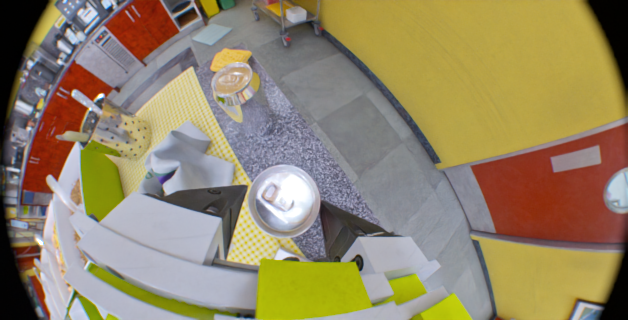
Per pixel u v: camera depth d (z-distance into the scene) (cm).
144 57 103.8
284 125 27.7
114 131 14.0
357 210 26.6
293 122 28.0
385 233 8.4
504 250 83.7
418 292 5.3
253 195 10.8
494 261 98.8
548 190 39.5
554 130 27.0
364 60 129.0
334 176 27.2
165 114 25.0
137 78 111.2
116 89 97.6
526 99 37.2
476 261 121.5
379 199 120.1
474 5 32.3
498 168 75.8
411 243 7.6
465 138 89.2
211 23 136.8
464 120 82.7
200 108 26.2
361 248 6.4
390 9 72.5
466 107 76.1
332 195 26.5
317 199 11.1
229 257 22.4
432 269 7.2
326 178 26.9
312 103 128.0
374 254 6.1
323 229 10.9
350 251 7.1
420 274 6.9
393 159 127.8
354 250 6.8
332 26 126.0
